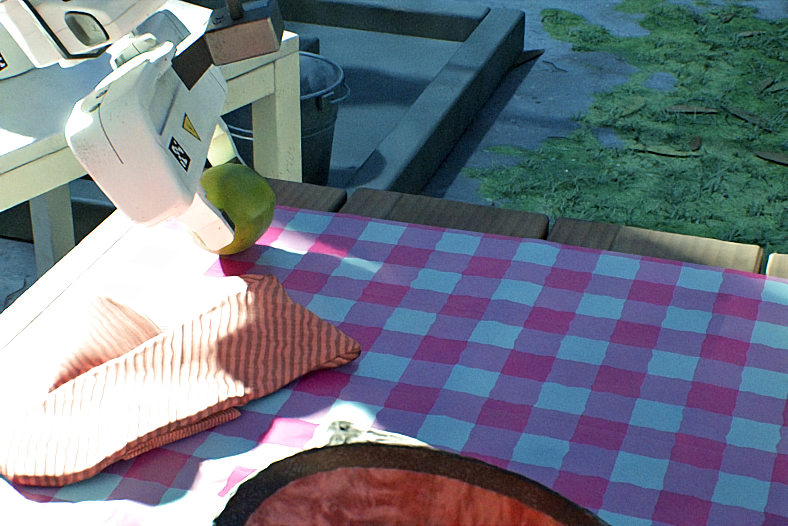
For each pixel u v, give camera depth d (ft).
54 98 4.232
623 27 12.006
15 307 3.081
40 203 5.684
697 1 12.582
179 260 3.257
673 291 3.169
